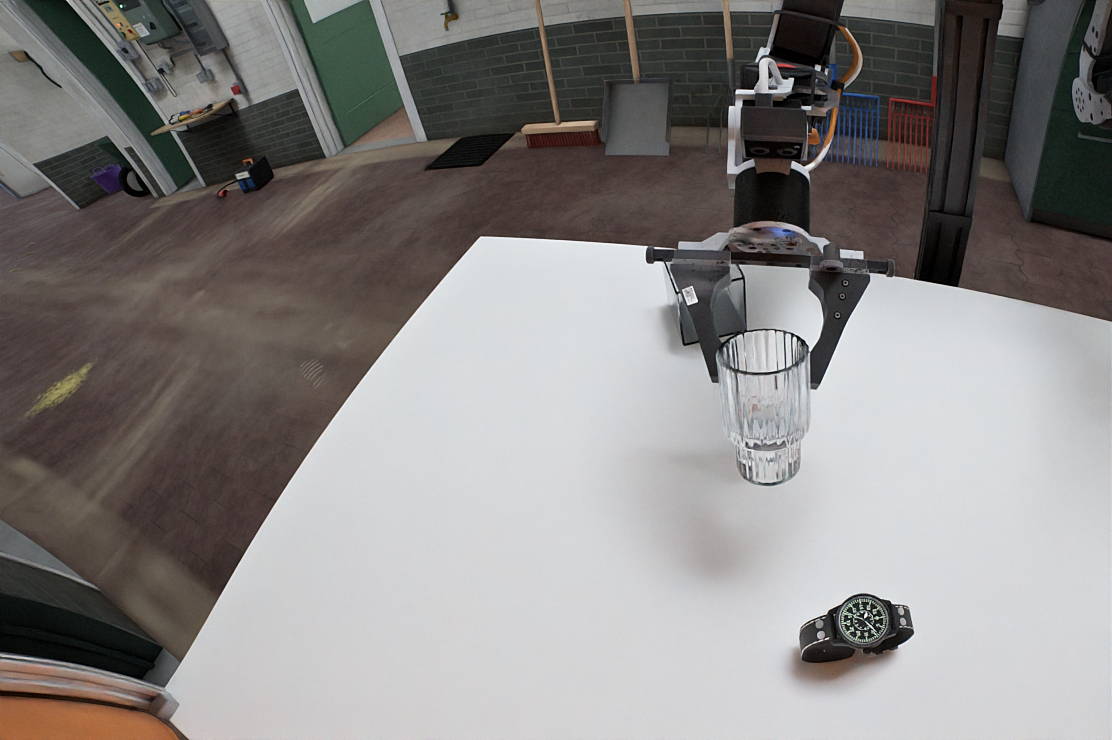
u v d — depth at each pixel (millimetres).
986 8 460
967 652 391
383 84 3848
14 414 2321
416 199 2751
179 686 455
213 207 3783
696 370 638
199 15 2820
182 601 1368
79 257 4103
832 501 507
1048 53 1537
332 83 3376
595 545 517
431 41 2762
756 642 436
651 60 2555
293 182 3513
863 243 1938
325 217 2892
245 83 3295
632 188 2412
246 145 3808
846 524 490
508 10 2518
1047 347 577
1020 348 583
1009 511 462
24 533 1677
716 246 413
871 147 2272
